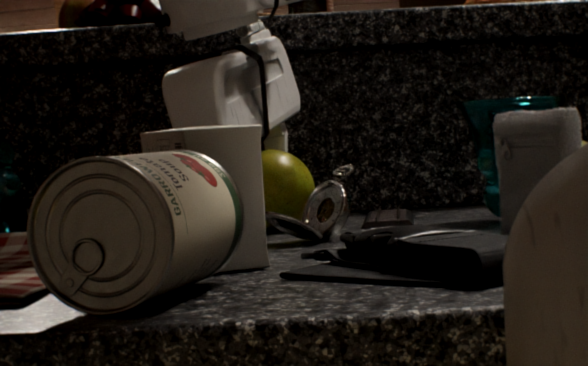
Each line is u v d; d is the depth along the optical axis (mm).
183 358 485
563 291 240
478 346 485
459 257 561
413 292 540
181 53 1056
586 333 235
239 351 485
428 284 555
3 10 8142
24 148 1094
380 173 1095
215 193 579
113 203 520
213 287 602
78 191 525
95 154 1094
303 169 913
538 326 249
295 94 990
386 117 1092
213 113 818
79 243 524
